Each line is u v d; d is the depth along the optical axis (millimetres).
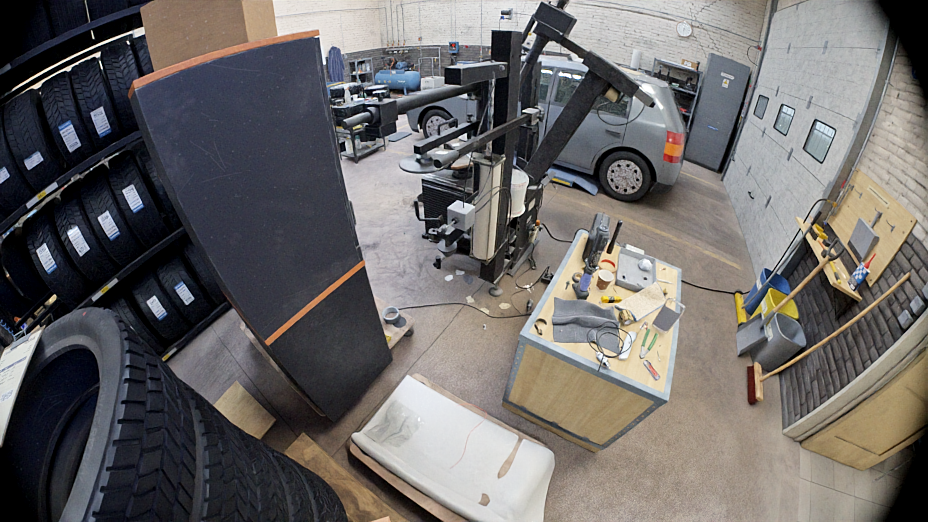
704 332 1835
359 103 3667
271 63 557
